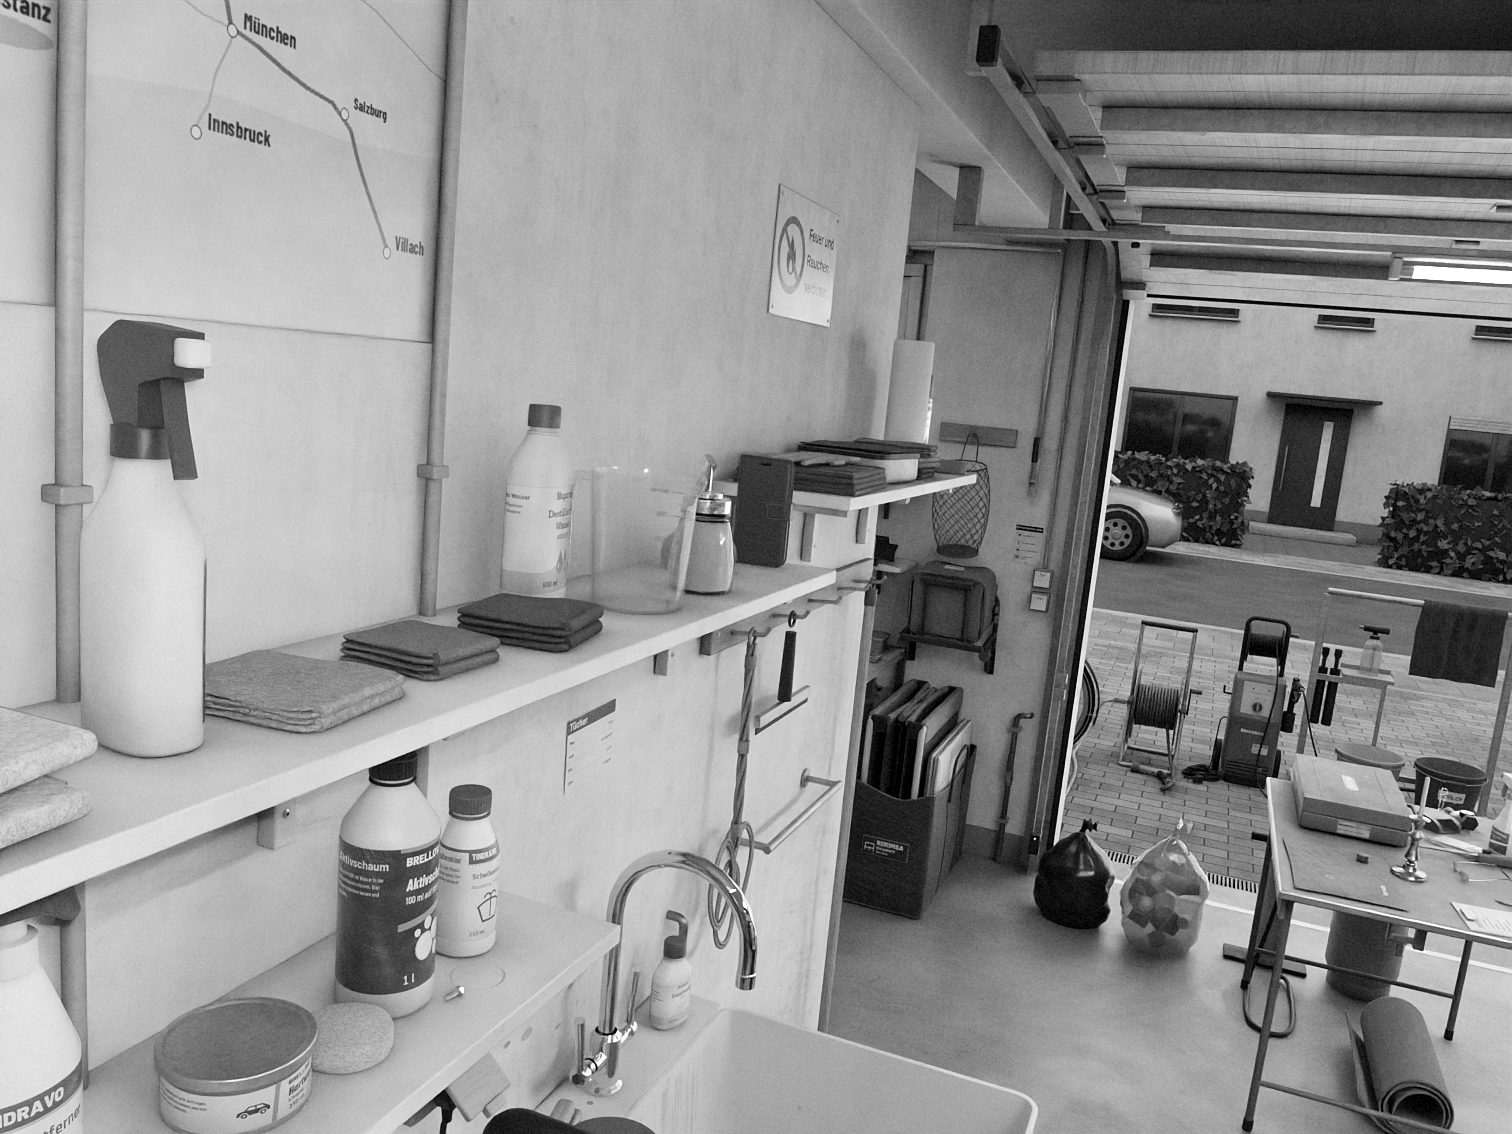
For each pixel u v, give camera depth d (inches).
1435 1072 119.57
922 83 88.84
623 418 57.04
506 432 47.96
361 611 41.25
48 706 29.61
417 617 43.48
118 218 29.93
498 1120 36.41
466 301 44.22
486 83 43.35
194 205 32.05
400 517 42.49
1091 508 171.42
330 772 28.17
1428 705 318.66
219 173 32.66
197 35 31.28
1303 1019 141.34
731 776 78.14
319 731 29.71
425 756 44.76
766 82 66.92
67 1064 25.83
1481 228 118.88
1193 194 120.96
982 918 161.62
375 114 38.04
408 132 39.64
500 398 47.22
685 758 70.40
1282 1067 130.17
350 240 37.86
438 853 37.47
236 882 37.45
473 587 47.40
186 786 25.34
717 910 73.02
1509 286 135.29
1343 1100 124.57
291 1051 31.84
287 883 39.68
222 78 32.26
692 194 60.36
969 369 176.01
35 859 21.20
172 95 30.85
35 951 25.21
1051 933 158.89
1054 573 174.71
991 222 154.68
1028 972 147.28
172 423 25.81
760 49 65.49
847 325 86.98
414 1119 45.42
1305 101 82.55
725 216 64.46
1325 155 97.99
